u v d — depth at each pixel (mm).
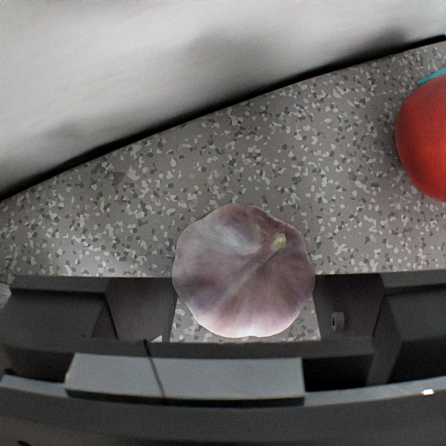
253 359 67
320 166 196
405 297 81
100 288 86
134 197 191
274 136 197
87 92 143
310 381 70
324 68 214
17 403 58
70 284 88
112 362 67
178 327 184
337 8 149
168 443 54
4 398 58
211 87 185
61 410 57
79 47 114
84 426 55
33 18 91
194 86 177
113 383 63
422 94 156
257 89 210
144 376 64
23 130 147
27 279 89
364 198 195
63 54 113
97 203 190
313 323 186
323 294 152
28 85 120
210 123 197
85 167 192
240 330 153
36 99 130
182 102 189
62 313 82
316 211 193
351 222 193
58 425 55
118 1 100
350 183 195
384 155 198
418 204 195
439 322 74
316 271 189
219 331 155
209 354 68
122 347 70
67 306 84
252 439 53
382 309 84
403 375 77
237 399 60
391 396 63
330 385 70
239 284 146
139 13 110
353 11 156
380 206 194
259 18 139
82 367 65
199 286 150
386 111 201
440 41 231
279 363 65
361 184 196
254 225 152
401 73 205
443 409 53
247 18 136
